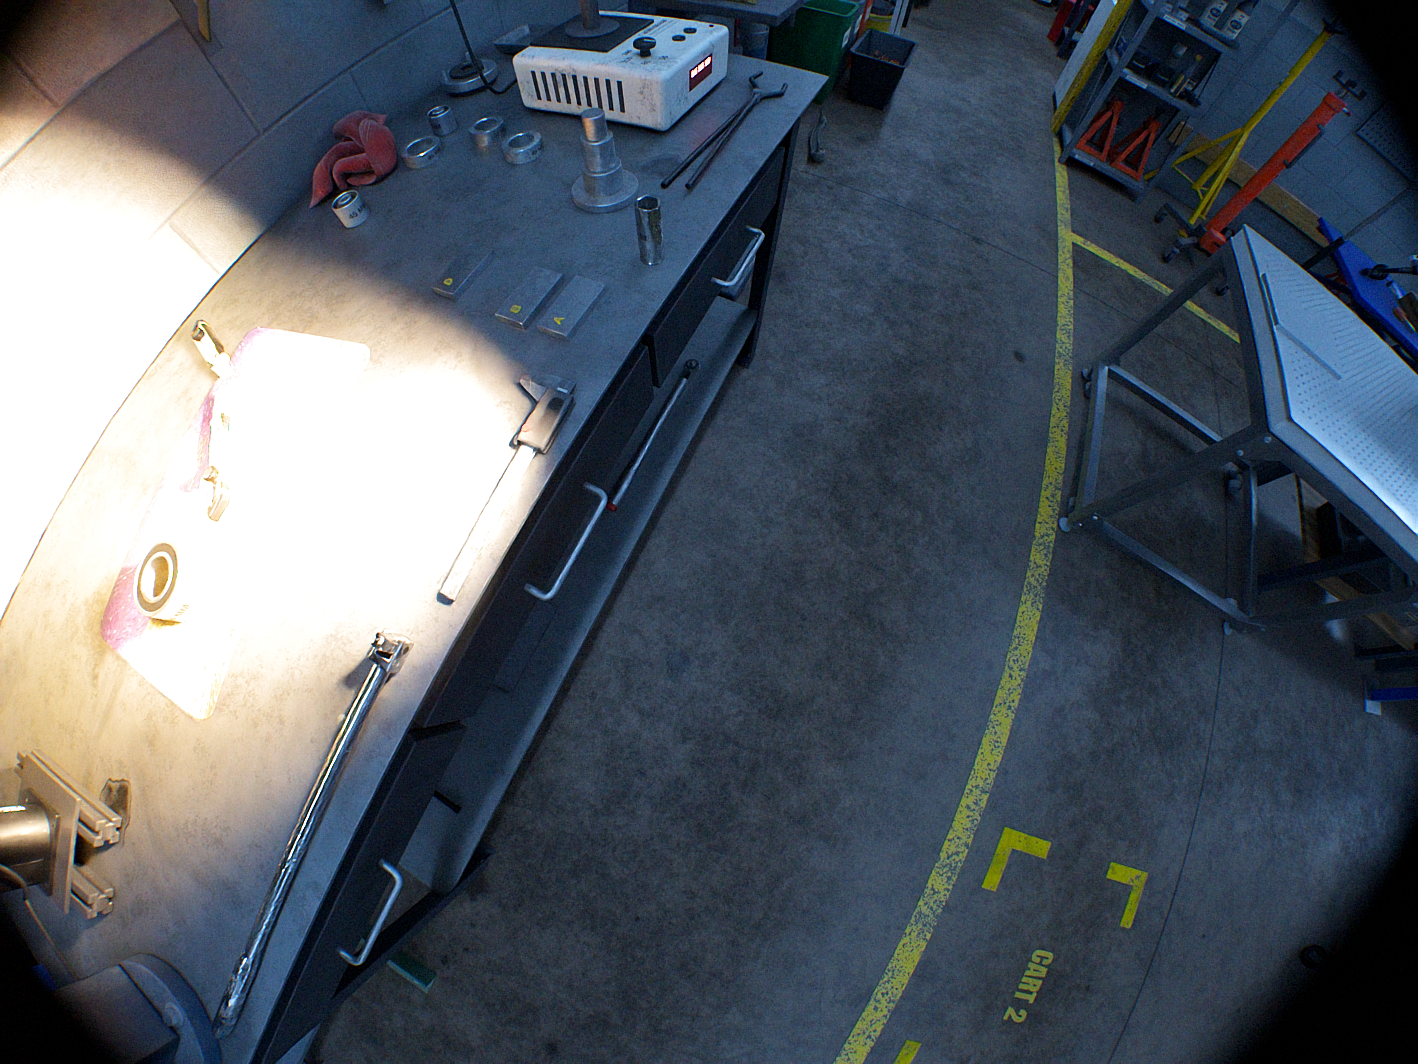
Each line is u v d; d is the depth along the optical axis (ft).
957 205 6.100
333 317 1.651
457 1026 2.699
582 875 3.275
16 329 1.035
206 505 1.355
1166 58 4.788
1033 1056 2.381
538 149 1.949
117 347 1.487
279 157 1.836
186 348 1.654
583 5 1.771
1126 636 3.821
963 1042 2.536
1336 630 3.561
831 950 2.985
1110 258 5.820
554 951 3.017
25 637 1.142
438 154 2.019
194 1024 0.673
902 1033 2.634
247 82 1.480
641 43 1.708
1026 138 7.058
